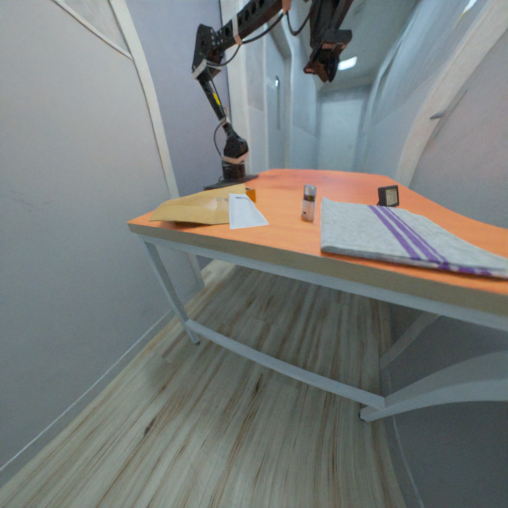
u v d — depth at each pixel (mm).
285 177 904
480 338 308
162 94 717
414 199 486
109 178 537
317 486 413
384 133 1425
